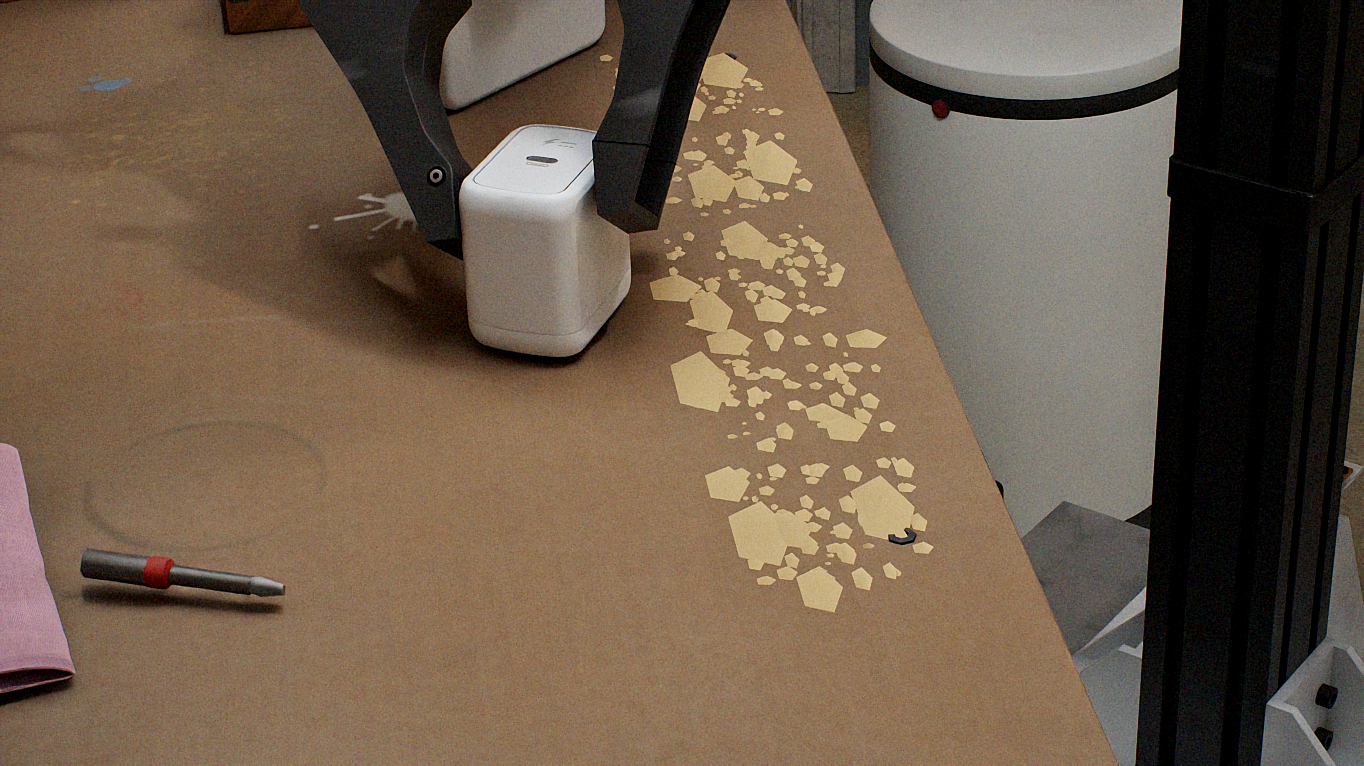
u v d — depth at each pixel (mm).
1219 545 1175
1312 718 1236
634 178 738
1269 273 1113
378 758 614
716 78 925
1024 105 2089
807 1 3041
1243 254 1105
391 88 763
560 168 753
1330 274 1115
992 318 2183
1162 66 2109
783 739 616
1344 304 1150
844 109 3059
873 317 782
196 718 629
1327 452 1172
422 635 654
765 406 741
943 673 635
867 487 702
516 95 921
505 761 612
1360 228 1129
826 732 617
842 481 707
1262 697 1197
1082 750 609
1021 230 2140
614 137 741
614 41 958
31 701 636
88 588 676
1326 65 1049
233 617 663
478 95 913
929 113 2128
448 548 686
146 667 647
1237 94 1075
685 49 764
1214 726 1220
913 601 660
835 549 680
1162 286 2214
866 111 3052
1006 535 684
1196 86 1085
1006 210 2134
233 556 686
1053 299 2168
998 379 2208
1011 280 2163
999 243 2149
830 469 713
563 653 646
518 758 613
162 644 654
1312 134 1063
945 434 726
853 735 616
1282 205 1082
